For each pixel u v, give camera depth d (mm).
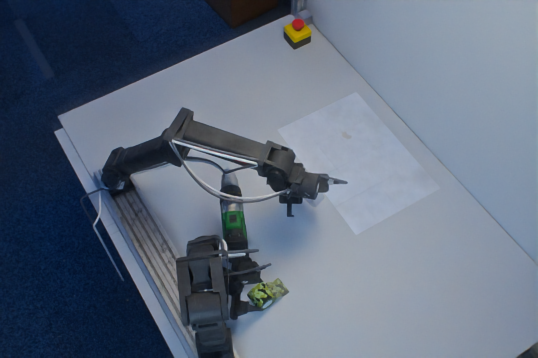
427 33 1530
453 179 1718
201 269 1108
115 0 3412
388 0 1610
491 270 1570
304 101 1870
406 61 1667
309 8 2021
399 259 1587
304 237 1621
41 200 2722
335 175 1725
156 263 1548
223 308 1074
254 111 1849
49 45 3228
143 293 1541
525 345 1467
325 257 1590
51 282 2513
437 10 1455
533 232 1530
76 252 2585
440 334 1481
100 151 1771
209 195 1691
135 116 1840
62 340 2384
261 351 1459
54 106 3008
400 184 1709
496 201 1605
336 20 1900
